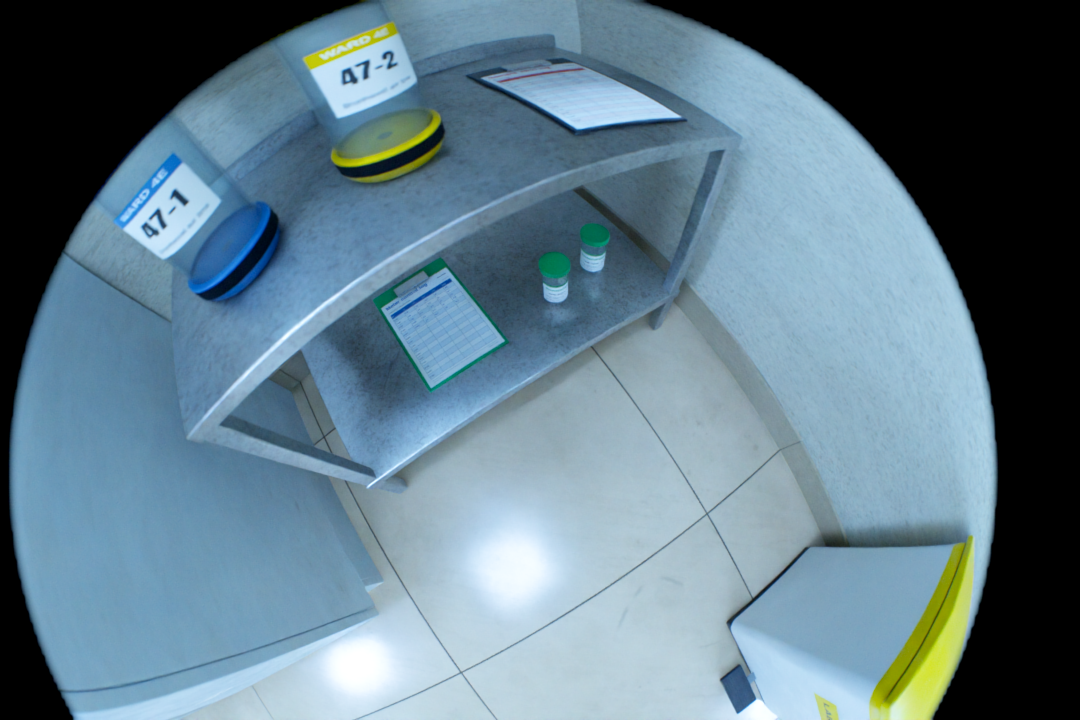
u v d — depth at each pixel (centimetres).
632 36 23.6
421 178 28.1
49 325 13.0
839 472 58.0
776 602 62.1
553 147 27.1
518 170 27.0
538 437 83.3
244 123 25.3
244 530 47.9
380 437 69.7
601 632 76.8
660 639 75.0
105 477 24.5
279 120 29.3
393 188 28.2
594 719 74.1
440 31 24.5
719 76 21.5
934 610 19.1
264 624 40.8
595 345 84.5
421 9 16.9
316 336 74.6
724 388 80.0
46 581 10.3
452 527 83.0
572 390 83.8
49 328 13.2
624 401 82.2
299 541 60.9
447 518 83.3
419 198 27.6
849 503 57.9
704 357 81.4
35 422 12.2
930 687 13.3
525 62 29.6
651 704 73.0
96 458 23.6
